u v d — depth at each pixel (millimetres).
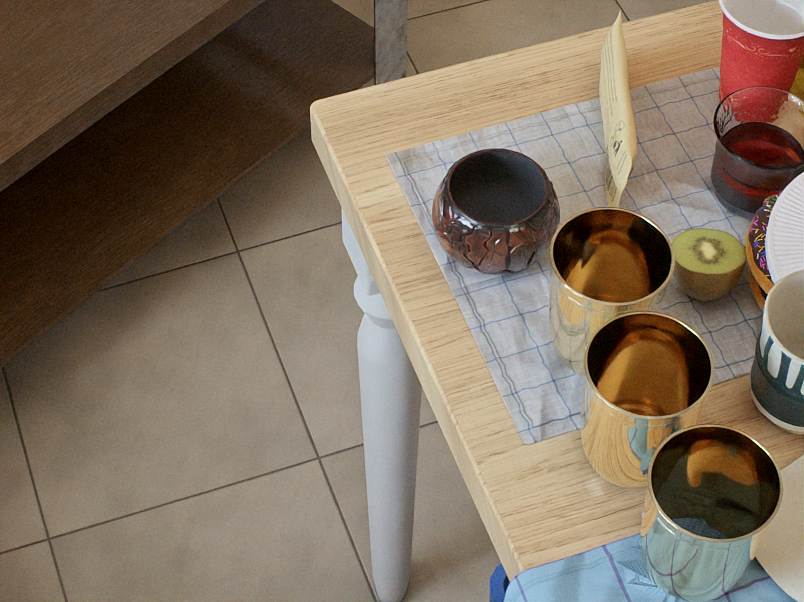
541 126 1261
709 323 1151
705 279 1122
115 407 2002
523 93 1283
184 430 1983
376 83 2134
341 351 2055
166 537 1895
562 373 1125
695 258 1135
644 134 1258
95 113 1720
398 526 1692
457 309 1158
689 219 1207
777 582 1021
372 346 1446
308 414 1999
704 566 961
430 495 1933
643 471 1039
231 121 2064
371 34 2159
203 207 1990
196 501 1925
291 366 2041
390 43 2104
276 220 2180
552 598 1021
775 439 1095
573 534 1051
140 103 2082
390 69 2141
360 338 1459
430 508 1922
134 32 1760
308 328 2076
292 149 2256
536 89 1286
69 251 1938
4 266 1924
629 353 1060
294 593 1854
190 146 2039
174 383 2024
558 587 1025
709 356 1011
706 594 995
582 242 1099
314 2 2196
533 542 1048
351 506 1923
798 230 1105
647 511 972
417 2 2434
